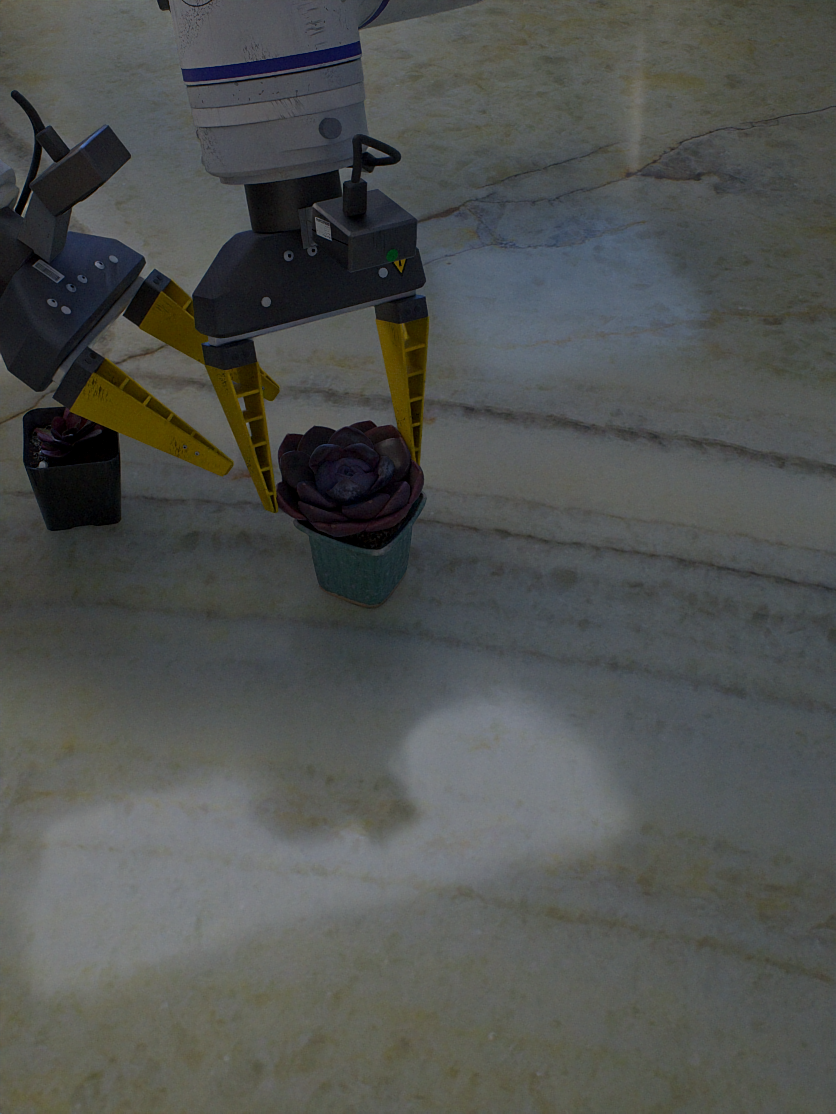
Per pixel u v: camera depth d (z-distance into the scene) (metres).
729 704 1.046
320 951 0.925
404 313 1.059
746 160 1.473
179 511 1.167
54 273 1.028
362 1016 0.897
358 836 0.978
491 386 1.260
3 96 1.549
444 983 0.911
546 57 1.597
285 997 0.905
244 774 1.009
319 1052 0.883
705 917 0.939
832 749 1.021
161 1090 0.868
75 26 1.640
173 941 0.930
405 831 0.980
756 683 1.058
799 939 0.930
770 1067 0.877
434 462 1.201
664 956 0.922
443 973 0.915
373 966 0.918
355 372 1.272
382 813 0.989
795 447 1.212
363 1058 0.881
